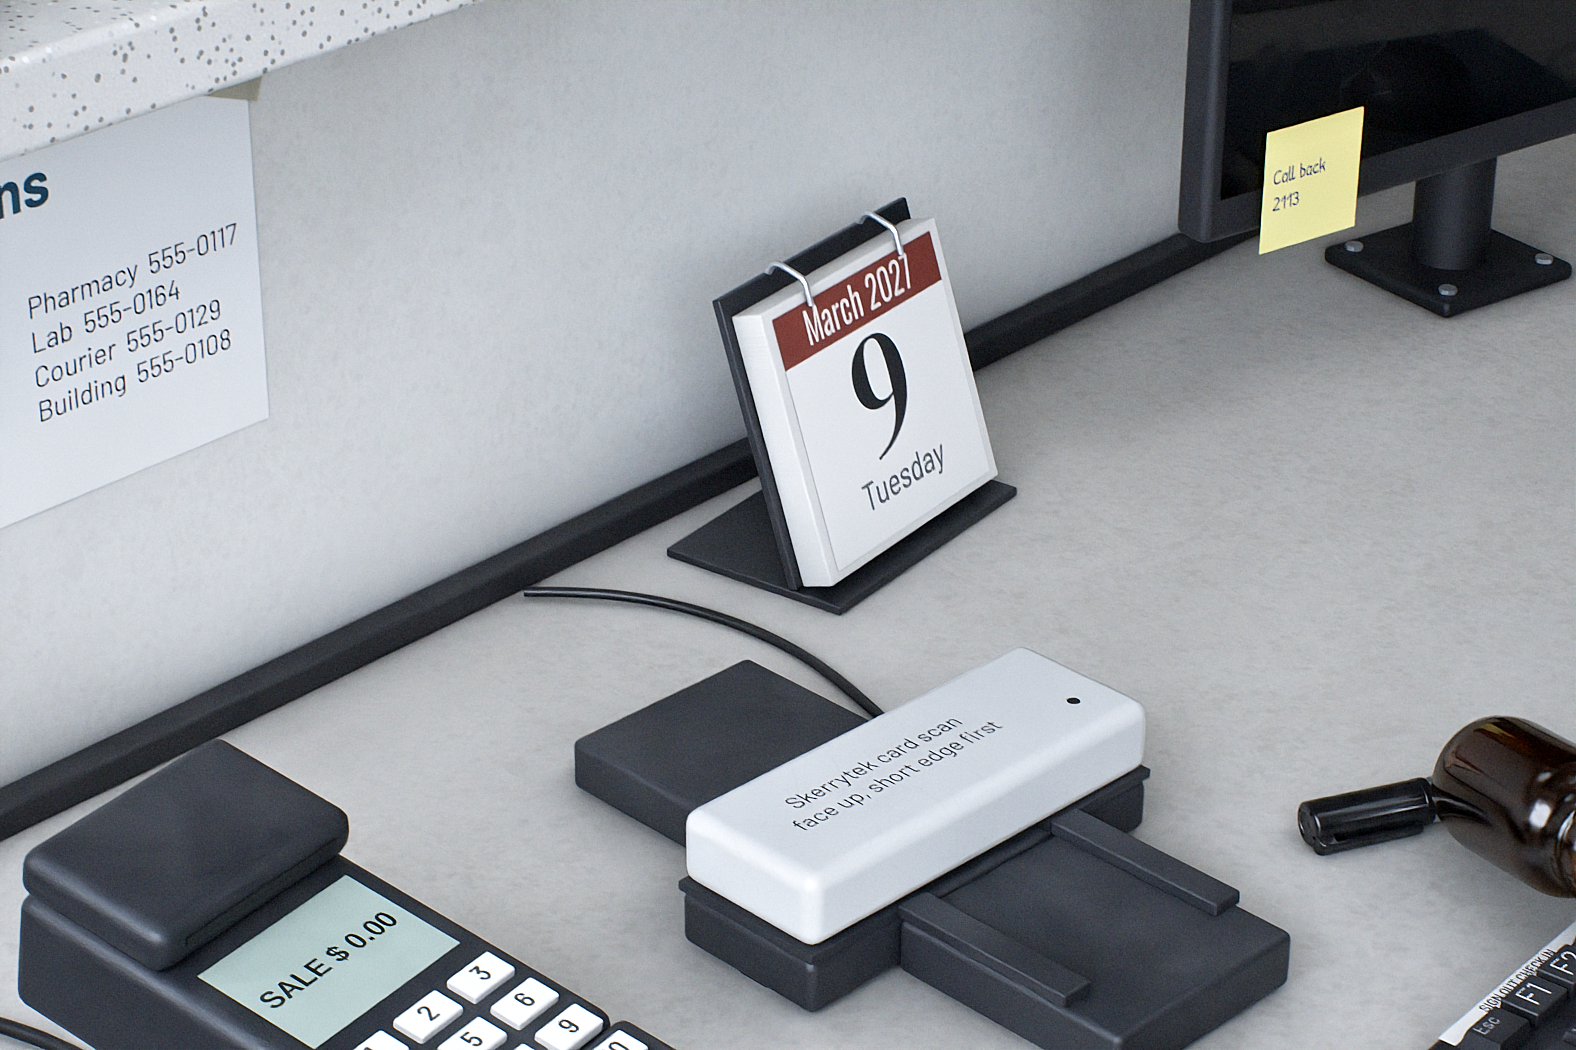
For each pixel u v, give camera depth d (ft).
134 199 3.971
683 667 4.409
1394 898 3.967
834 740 3.928
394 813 4.114
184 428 4.132
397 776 4.184
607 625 4.501
